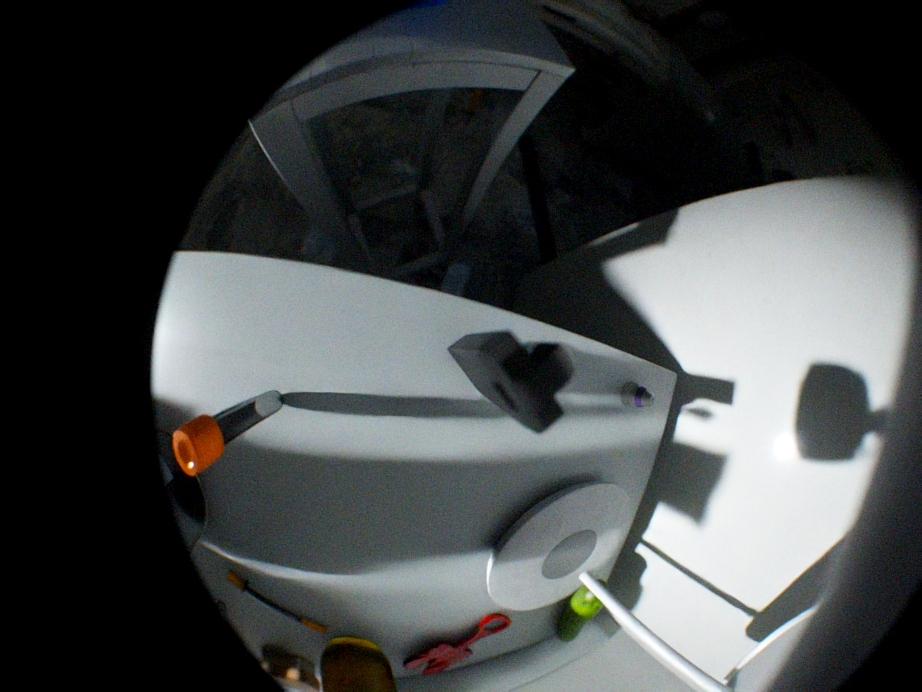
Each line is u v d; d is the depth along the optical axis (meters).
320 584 0.082
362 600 0.103
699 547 0.252
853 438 0.127
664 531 0.303
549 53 0.090
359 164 0.482
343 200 0.388
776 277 0.214
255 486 0.059
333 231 0.218
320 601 0.078
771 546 0.175
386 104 0.405
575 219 1.136
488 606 0.179
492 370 0.063
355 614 0.097
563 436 0.193
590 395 0.202
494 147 0.236
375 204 0.514
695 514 0.272
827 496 0.139
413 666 0.113
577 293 0.590
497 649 0.201
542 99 0.157
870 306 0.111
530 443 0.175
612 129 0.807
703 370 0.302
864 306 0.118
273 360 0.067
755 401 0.235
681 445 0.314
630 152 1.002
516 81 0.118
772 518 0.186
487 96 0.643
